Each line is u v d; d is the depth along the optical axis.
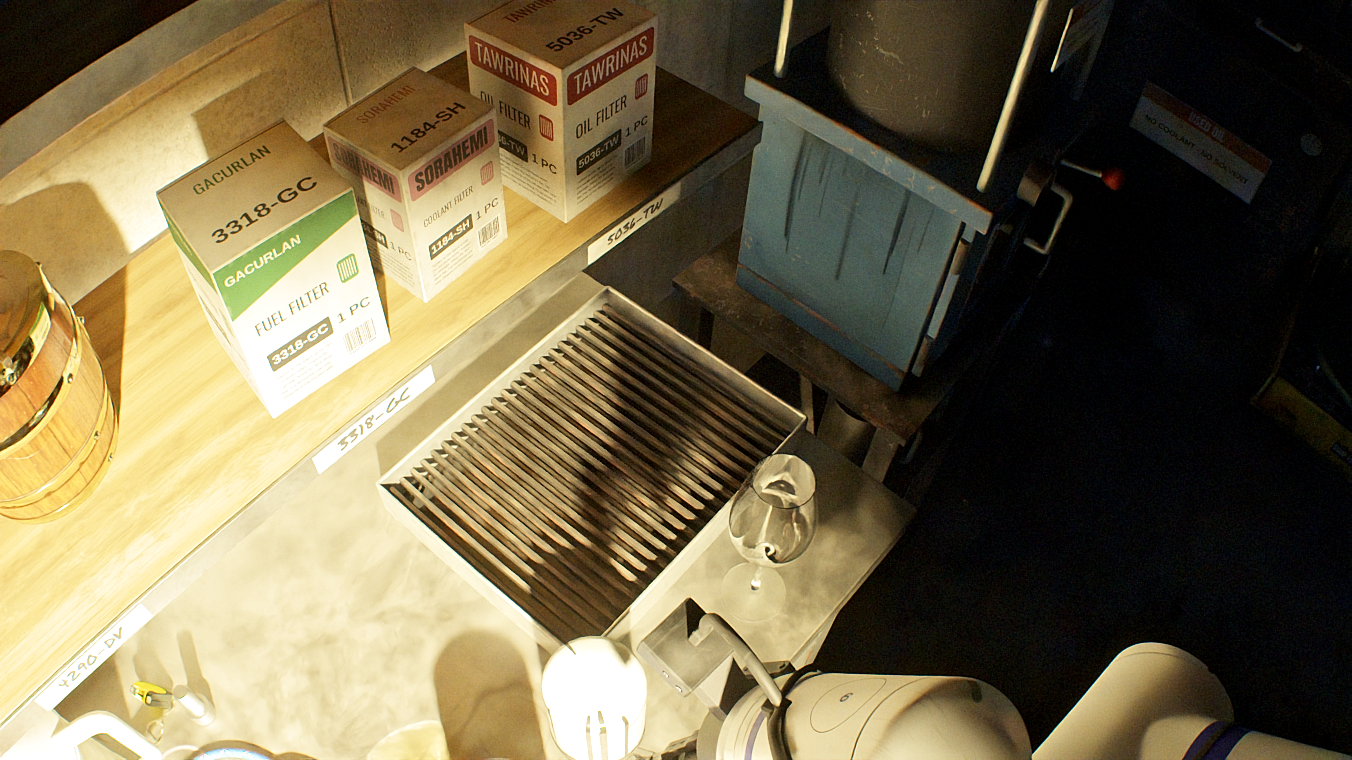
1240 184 2.151
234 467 0.605
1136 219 2.474
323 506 1.039
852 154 1.058
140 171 0.694
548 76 0.649
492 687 0.932
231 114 0.742
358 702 0.908
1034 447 2.252
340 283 0.601
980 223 0.991
